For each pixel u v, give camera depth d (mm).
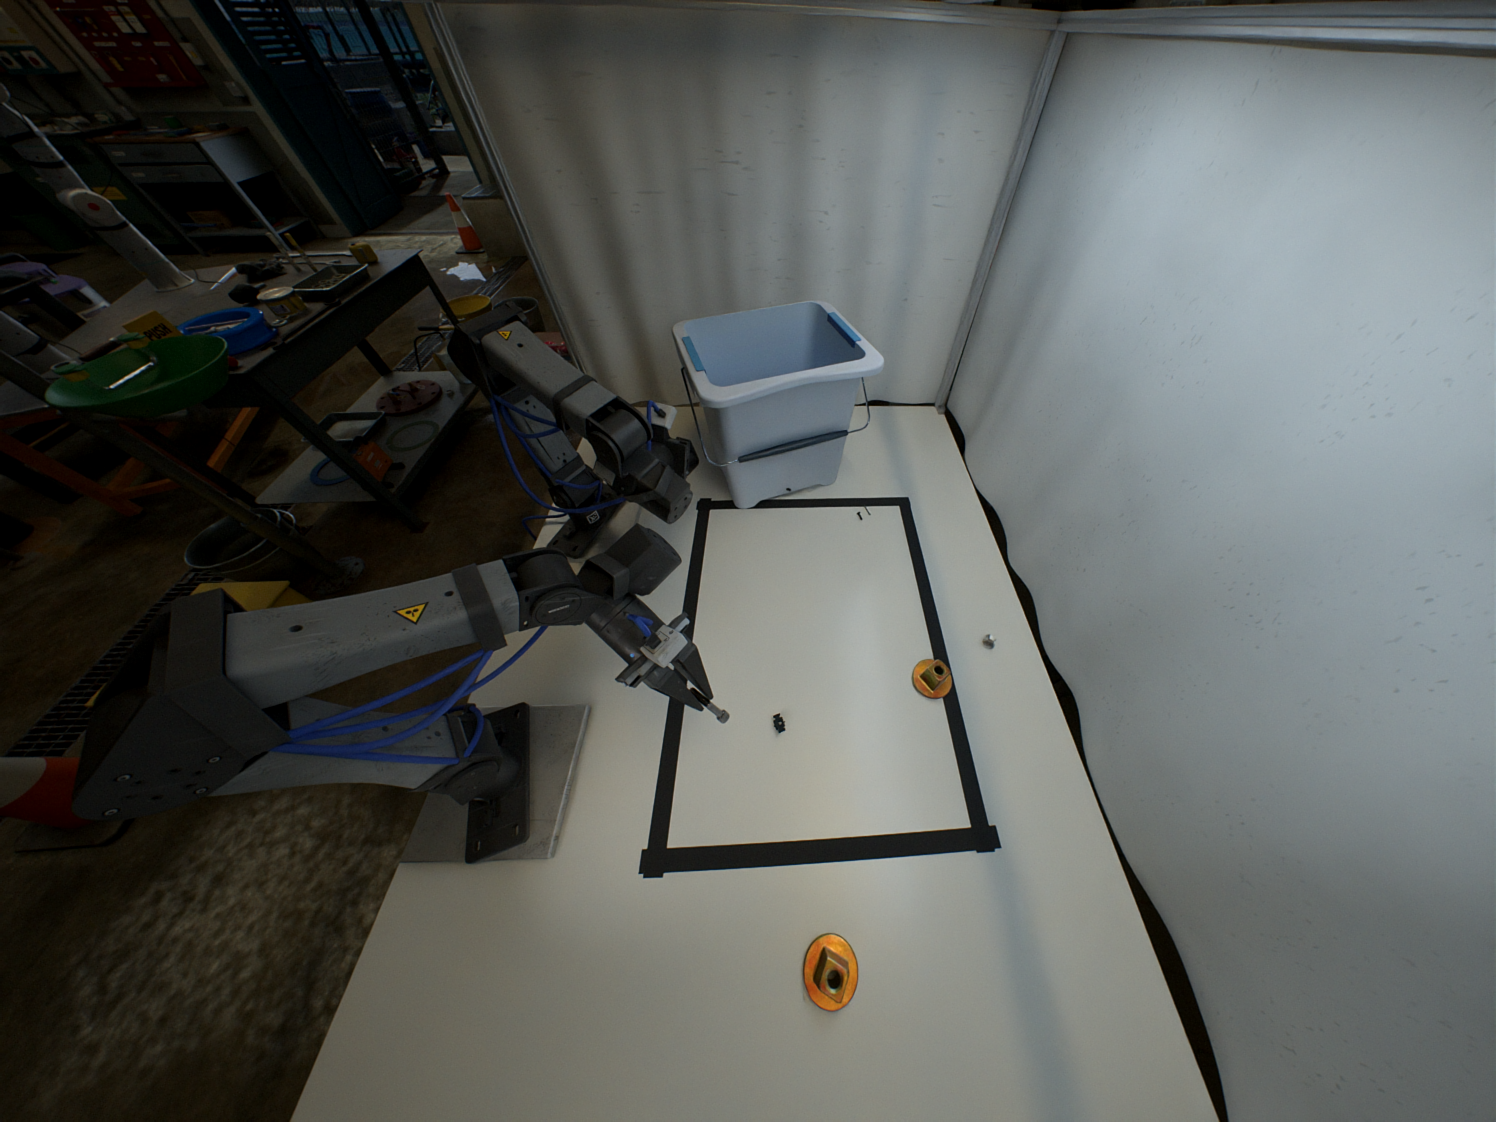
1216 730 438
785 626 761
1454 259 275
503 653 710
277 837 1103
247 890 1032
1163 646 520
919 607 794
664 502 582
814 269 910
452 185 5330
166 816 1119
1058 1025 456
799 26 630
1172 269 494
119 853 1063
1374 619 320
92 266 3506
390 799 1172
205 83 3144
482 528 1801
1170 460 505
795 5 594
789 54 656
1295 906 364
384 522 1804
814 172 774
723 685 691
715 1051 438
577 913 505
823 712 669
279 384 1257
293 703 333
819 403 761
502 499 1910
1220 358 434
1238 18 371
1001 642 753
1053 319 698
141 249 1911
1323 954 349
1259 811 389
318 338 1372
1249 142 400
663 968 478
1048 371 720
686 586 806
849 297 972
